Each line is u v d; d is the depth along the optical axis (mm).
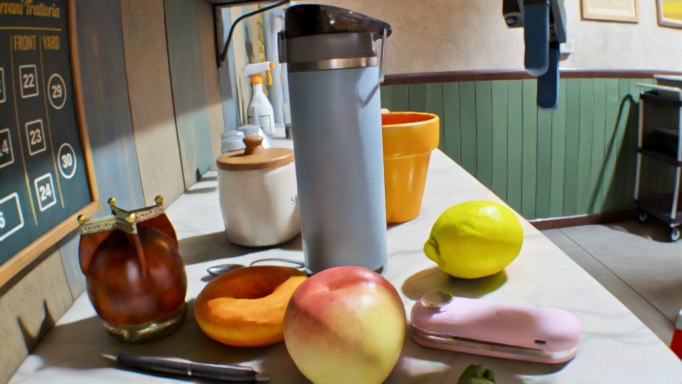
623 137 2774
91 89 498
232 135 890
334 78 376
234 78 1362
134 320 340
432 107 2686
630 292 2003
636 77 2673
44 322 361
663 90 2503
